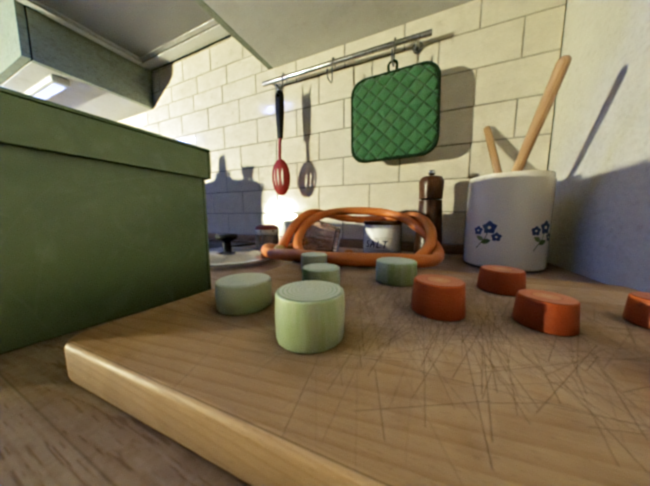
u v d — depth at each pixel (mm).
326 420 64
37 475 67
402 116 468
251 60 688
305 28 521
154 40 737
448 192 505
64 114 139
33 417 86
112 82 789
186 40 735
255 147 716
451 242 512
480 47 454
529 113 434
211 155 800
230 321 125
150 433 80
